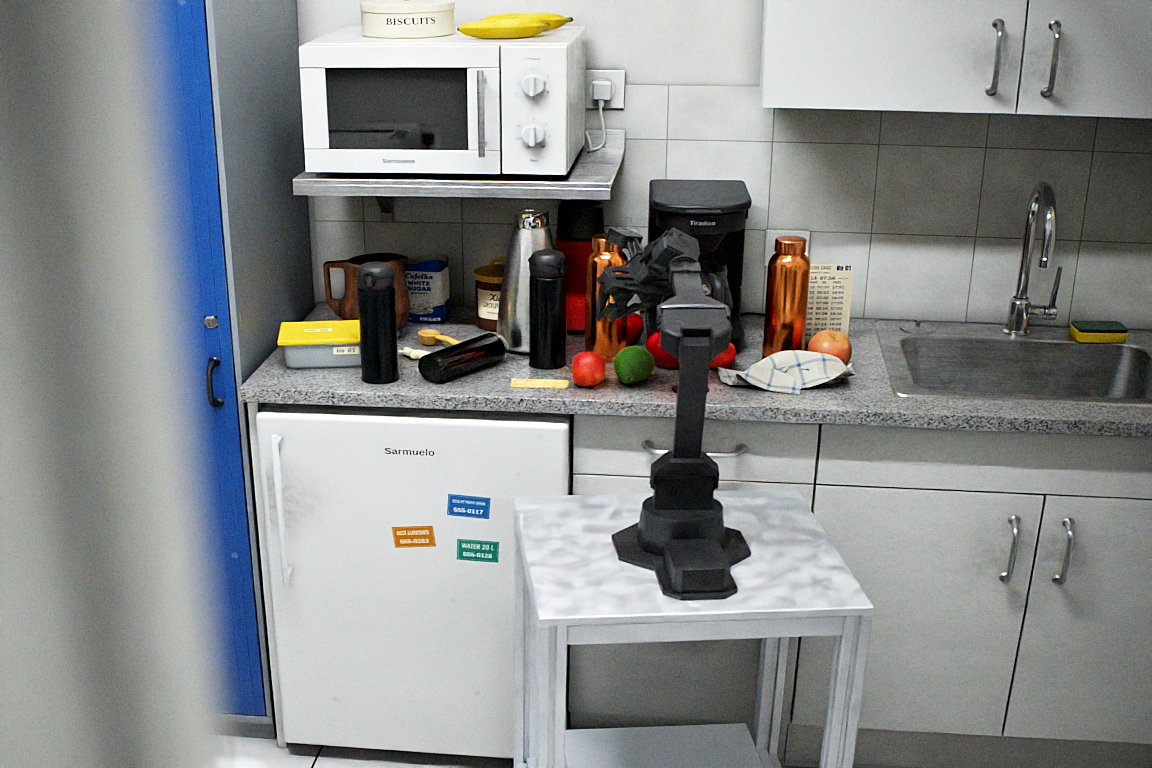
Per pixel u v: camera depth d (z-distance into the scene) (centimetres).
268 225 300.8
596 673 306.2
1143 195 299.7
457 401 279.5
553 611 233.1
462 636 302.4
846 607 232.3
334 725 317.3
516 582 278.1
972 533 279.7
